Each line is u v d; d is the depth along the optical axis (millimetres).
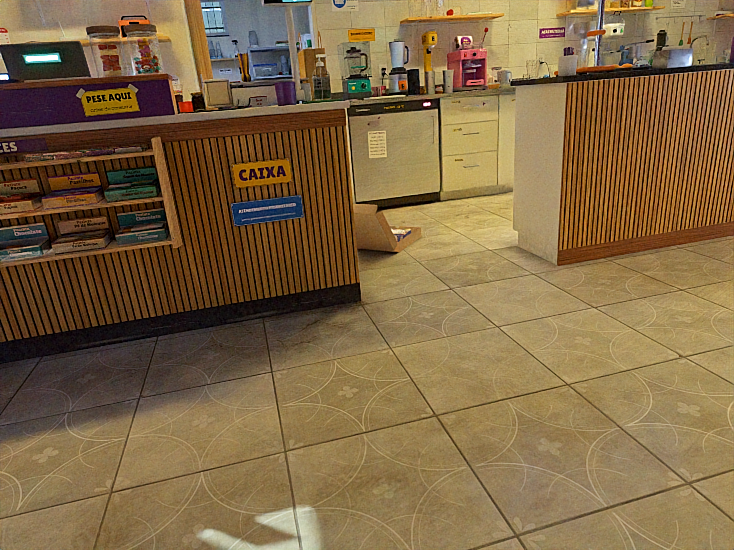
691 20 5110
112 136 1900
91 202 1838
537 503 1172
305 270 2277
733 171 2753
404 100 3939
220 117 1976
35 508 1279
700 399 1494
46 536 1189
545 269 2617
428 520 1150
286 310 2316
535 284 2435
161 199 1890
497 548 1067
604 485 1208
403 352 1897
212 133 1989
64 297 2036
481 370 1736
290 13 2065
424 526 1135
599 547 1051
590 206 2578
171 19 3925
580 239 2626
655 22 5012
